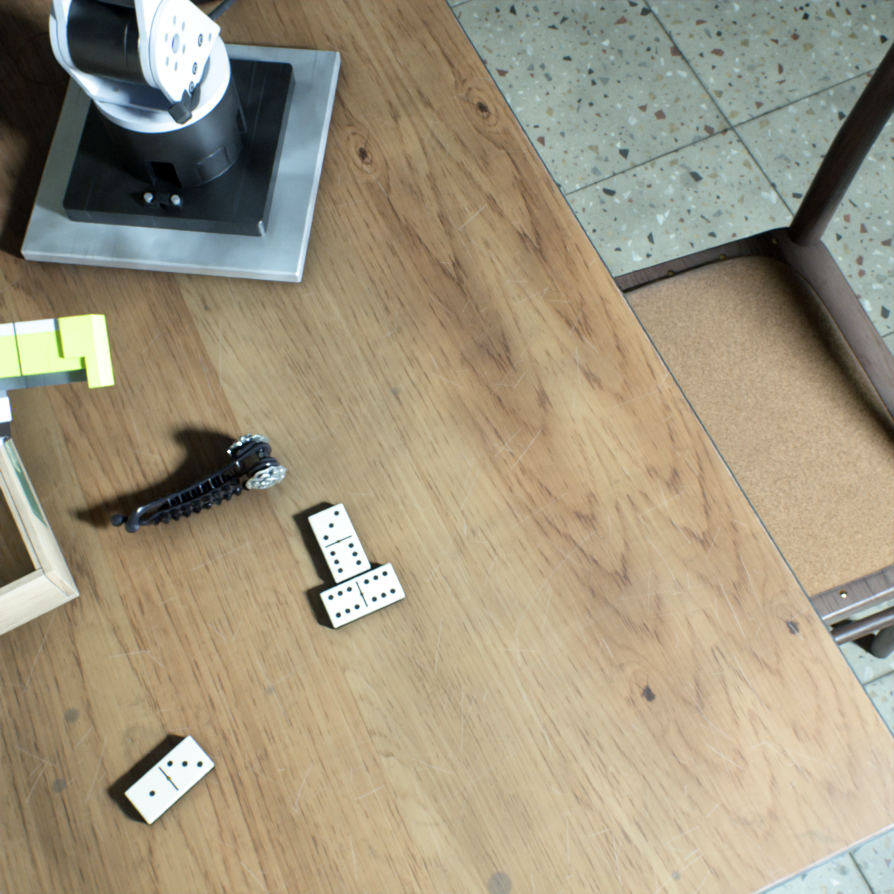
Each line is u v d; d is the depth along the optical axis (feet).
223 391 2.625
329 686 2.354
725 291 3.748
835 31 6.075
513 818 2.242
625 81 6.001
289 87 2.846
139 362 2.662
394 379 2.622
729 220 5.649
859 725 2.289
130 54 2.335
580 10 6.194
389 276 2.729
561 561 2.440
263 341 2.672
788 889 4.464
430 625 2.396
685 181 5.747
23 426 2.608
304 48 3.005
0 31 3.059
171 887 2.216
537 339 2.649
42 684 2.377
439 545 2.464
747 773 2.261
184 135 2.582
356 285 2.722
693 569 2.424
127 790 2.262
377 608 2.393
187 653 2.391
